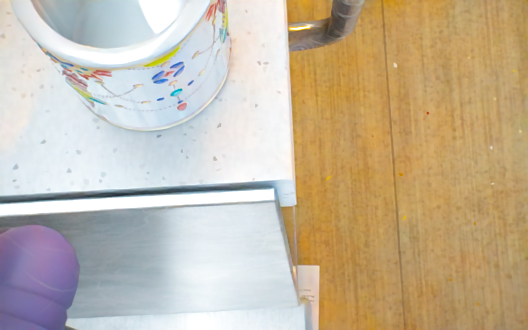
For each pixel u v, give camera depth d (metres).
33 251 0.186
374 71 1.241
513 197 1.204
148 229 0.351
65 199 0.329
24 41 0.338
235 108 0.330
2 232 0.193
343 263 1.198
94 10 0.328
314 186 1.218
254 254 0.392
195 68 0.297
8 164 0.330
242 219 0.344
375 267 1.196
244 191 0.327
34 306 0.183
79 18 0.326
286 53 0.337
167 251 0.381
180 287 0.443
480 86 1.232
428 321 1.181
